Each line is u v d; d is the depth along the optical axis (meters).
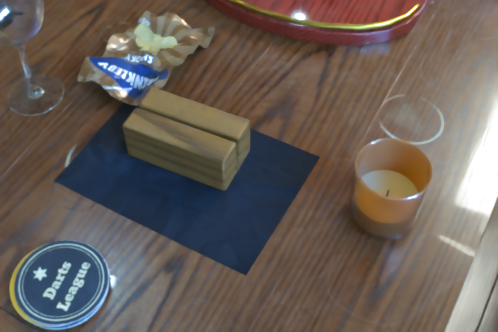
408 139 0.772
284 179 0.734
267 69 0.839
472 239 0.689
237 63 0.845
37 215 0.703
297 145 0.765
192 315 0.636
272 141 0.767
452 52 0.864
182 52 0.830
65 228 0.694
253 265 0.670
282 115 0.792
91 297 0.635
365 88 0.821
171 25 0.866
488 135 0.777
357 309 0.641
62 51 0.859
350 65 0.845
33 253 0.664
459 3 0.928
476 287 1.484
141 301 0.644
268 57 0.852
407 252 0.680
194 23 0.892
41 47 0.864
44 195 0.719
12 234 0.688
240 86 0.821
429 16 0.908
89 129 0.777
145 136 0.709
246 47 0.864
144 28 0.863
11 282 0.645
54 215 0.703
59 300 0.632
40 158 0.750
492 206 0.715
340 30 0.856
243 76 0.831
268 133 0.775
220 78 0.829
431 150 0.762
